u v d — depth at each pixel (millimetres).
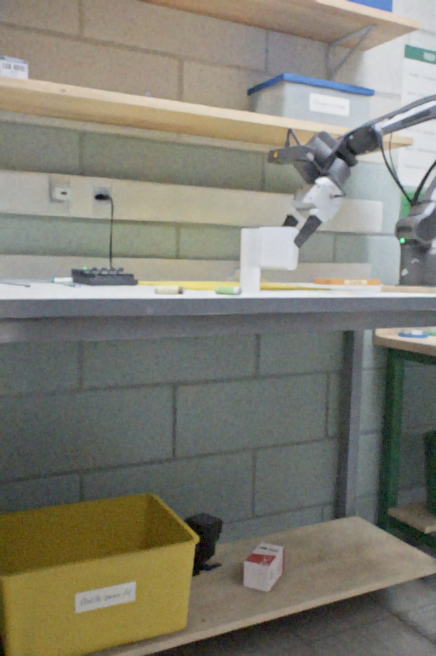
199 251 1680
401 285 1340
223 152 1684
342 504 1945
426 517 1946
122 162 1559
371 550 1711
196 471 1745
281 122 1501
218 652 1554
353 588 1508
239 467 1810
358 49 1838
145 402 1653
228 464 1791
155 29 1562
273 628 1662
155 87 1577
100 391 1594
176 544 1272
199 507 1762
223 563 1617
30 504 1541
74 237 1523
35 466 1536
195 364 1710
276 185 1769
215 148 1675
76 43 1478
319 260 1864
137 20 1539
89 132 1517
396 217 1984
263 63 1711
